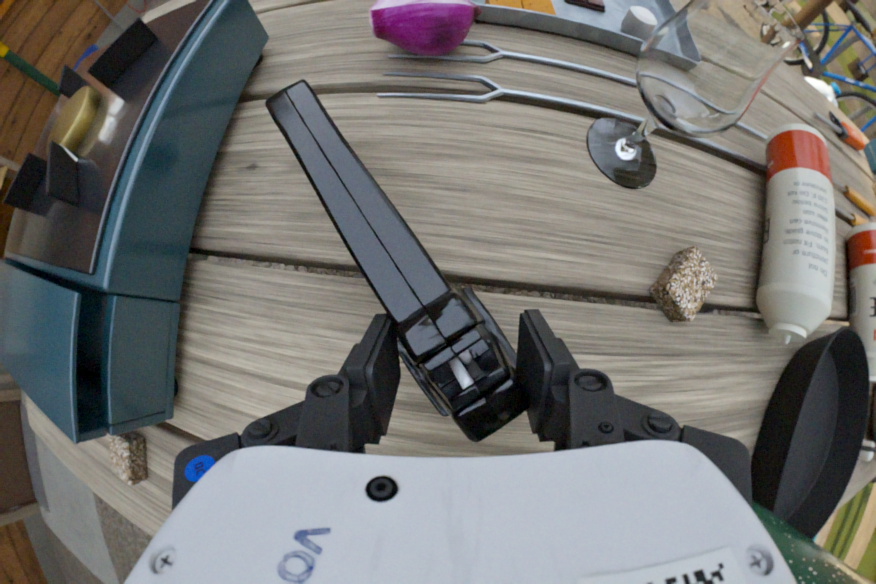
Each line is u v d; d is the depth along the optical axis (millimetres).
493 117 200
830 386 142
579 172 191
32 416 178
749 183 185
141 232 136
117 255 119
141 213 133
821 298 103
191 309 188
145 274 142
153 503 163
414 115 203
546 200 189
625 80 198
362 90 218
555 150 194
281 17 235
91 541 761
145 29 126
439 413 171
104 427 104
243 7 164
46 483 820
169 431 177
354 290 185
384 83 211
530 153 195
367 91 220
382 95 204
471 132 199
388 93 208
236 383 179
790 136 133
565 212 187
